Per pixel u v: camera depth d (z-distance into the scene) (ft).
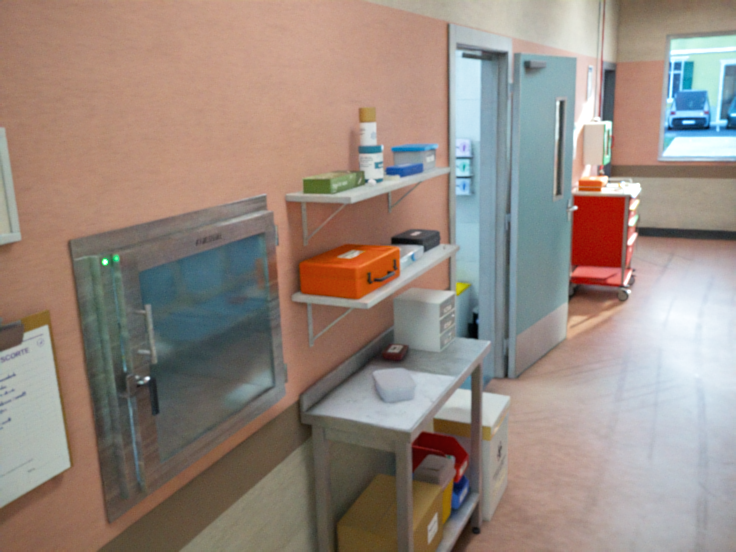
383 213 8.993
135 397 4.967
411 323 9.052
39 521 4.517
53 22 4.329
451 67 10.757
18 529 4.379
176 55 5.329
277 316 6.563
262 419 6.790
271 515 7.063
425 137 10.122
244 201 6.215
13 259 4.199
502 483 10.774
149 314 4.820
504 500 10.691
